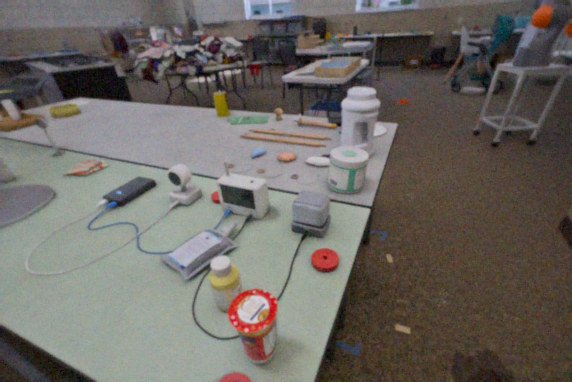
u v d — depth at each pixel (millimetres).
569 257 1526
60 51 6410
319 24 7455
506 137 2957
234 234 701
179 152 1169
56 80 2530
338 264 595
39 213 825
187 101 5071
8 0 5995
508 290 1366
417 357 1122
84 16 7289
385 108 4091
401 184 2261
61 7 6831
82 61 2710
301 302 523
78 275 609
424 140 3007
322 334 467
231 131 1360
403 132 3238
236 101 4888
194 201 840
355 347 1168
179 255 606
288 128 1355
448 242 1668
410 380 1053
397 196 2116
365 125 1008
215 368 430
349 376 1075
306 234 665
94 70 2698
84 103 2011
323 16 7531
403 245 1667
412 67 6975
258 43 5655
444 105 4070
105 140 1338
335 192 844
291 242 665
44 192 910
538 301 1309
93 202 863
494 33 4421
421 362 1105
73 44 7169
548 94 4233
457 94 4553
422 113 3805
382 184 2276
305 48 4765
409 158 2655
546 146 2717
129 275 601
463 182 2238
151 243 687
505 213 1875
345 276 570
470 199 2033
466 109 3852
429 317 1265
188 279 584
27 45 6386
